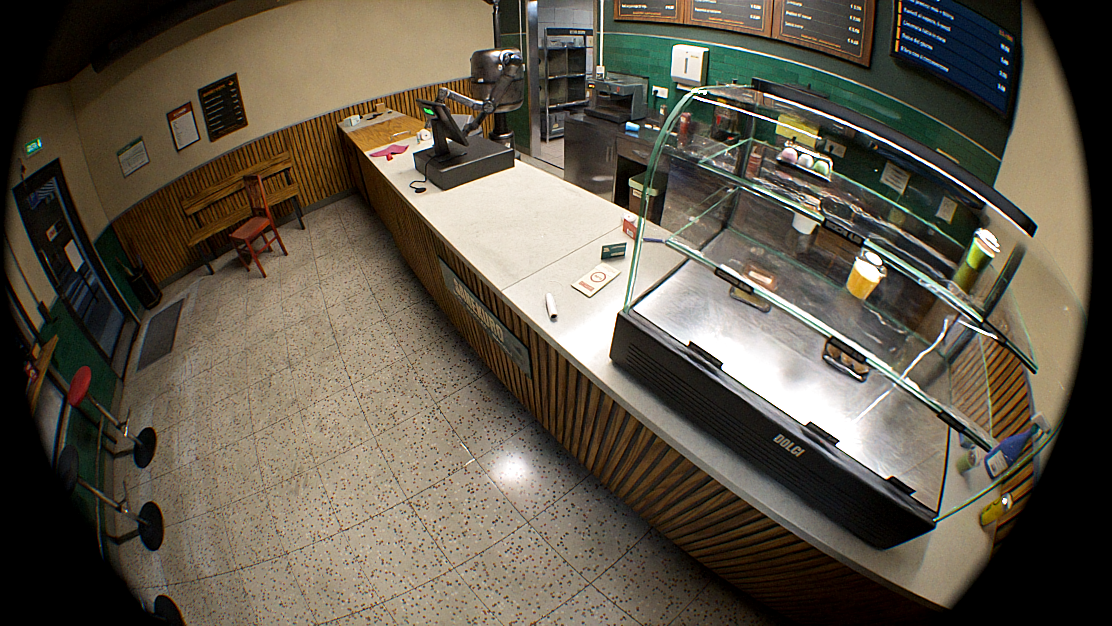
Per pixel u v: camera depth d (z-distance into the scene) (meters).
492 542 1.020
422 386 1.695
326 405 1.512
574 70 4.941
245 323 1.945
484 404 1.622
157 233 1.967
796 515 0.380
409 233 1.932
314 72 2.758
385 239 2.910
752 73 1.925
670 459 0.698
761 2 1.568
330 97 3.029
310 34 2.504
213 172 2.351
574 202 1.403
